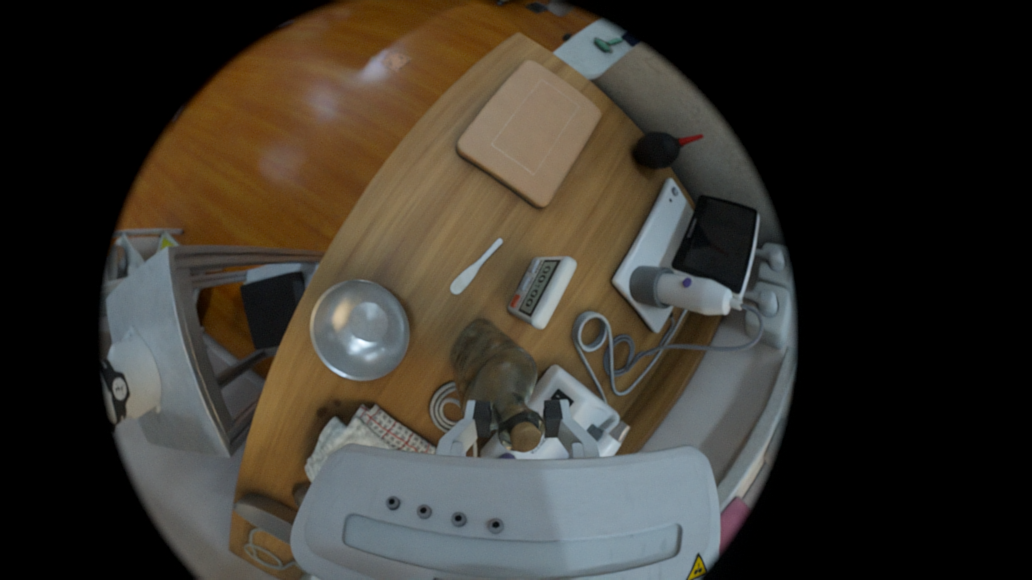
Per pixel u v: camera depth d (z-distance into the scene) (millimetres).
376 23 695
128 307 252
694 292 183
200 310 1028
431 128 232
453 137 236
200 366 326
